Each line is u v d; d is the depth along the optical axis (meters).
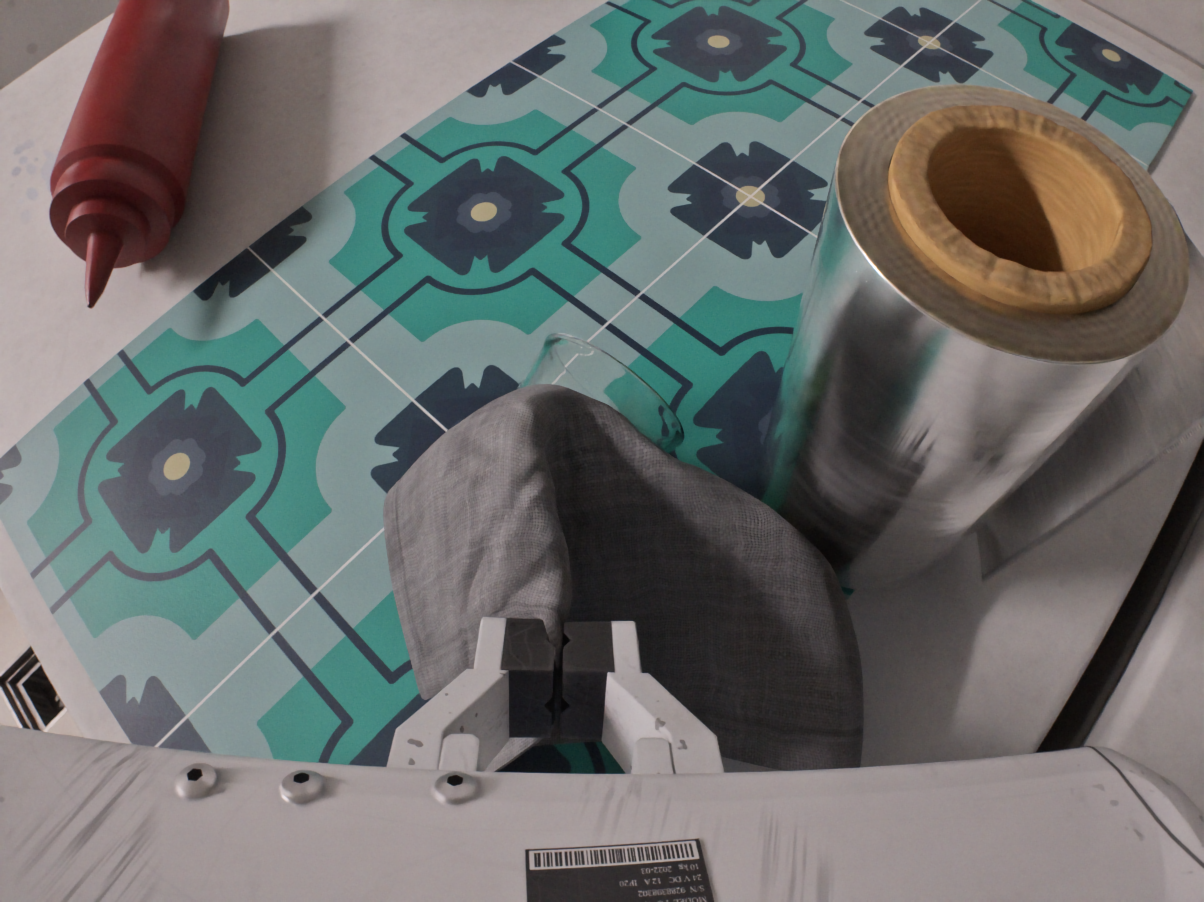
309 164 0.312
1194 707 0.195
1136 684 0.203
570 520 0.190
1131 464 0.142
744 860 0.092
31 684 1.090
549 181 0.295
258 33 0.365
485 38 0.348
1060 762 0.108
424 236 0.285
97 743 0.098
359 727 0.204
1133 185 0.118
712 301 0.265
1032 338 0.108
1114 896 0.085
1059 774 0.105
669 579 0.193
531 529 0.163
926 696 0.204
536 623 0.147
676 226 0.282
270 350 0.264
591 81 0.324
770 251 0.275
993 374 0.112
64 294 0.287
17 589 0.228
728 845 0.094
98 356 0.271
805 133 0.304
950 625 0.212
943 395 0.122
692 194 0.289
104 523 0.235
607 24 0.344
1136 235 0.112
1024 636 0.209
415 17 0.360
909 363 0.121
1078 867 0.090
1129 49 0.339
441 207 0.292
